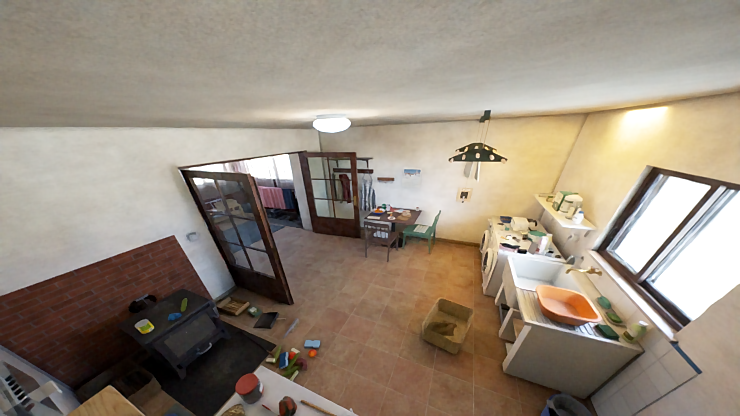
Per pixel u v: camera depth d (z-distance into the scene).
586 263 1.968
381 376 1.868
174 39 0.274
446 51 0.356
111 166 1.737
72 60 0.329
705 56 0.446
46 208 1.499
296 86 0.563
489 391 1.730
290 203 5.466
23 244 1.445
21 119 0.998
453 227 3.869
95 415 0.548
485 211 3.510
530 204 3.203
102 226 1.755
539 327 1.481
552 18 0.261
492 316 2.417
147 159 1.925
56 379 1.689
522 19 0.260
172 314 1.749
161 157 2.010
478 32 0.291
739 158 1.026
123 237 1.880
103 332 1.879
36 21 0.222
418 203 3.906
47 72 0.377
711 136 1.166
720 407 0.914
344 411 1.028
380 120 2.320
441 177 3.518
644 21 0.279
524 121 2.763
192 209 2.330
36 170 1.436
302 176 4.051
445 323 2.231
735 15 0.273
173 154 2.088
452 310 2.410
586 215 2.127
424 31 0.281
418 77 0.522
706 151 1.175
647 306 1.336
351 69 0.434
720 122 1.137
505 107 1.407
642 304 1.352
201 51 0.315
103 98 0.612
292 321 2.460
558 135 2.701
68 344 1.709
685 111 1.341
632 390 1.300
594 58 0.428
